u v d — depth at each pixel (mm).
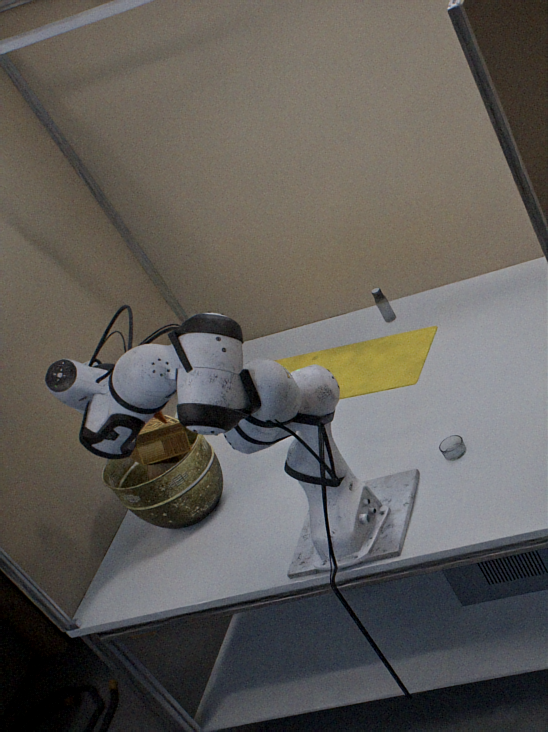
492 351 2991
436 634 3019
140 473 2949
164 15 2907
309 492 2529
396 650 3031
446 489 2630
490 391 2859
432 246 3264
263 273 3373
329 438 2476
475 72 1768
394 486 2682
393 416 2937
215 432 2098
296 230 3268
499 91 1802
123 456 2395
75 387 2344
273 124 3065
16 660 3935
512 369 2895
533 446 2629
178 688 3619
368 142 3073
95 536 2926
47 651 3975
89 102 3075
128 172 3197
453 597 3100
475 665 2885
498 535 2445
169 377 2094
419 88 2965
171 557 2830
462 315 3183
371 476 2777
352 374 3157
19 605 3828
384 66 2936
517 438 2674
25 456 2762
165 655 3763
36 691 3868
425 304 3305
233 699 3124
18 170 2976
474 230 3219
